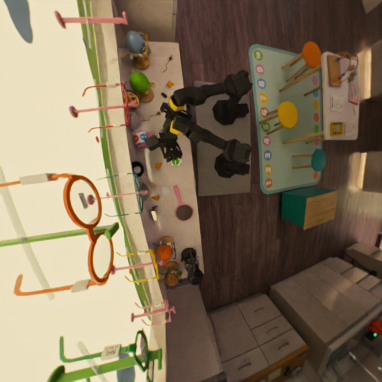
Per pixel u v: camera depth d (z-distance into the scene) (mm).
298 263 1929
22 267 128
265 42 1202
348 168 1850
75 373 134
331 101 900
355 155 1848
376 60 1435
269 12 1150
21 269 127
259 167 1433
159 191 731
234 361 1063
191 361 722
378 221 2473
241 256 1597
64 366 141
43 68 182
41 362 121
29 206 150
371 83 1541
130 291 422
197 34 1053
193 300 1182
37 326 128
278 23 1194
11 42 134
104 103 417
